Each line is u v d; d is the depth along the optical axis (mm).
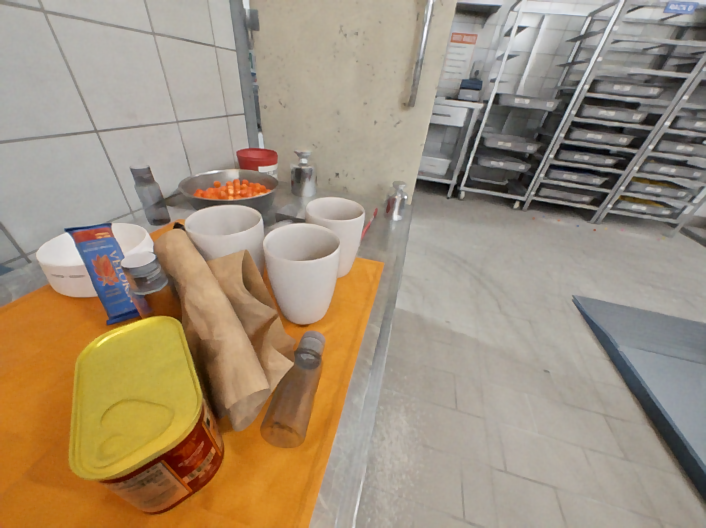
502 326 1314
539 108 2248
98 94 501
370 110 869
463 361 1118
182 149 704
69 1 436
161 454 135
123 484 131
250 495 181
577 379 1099
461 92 2305
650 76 2320
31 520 161
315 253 324
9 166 412
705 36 2144
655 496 785
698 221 2843
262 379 200
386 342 398
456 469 793
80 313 291
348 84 845
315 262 246
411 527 679
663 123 2116
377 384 341
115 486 131
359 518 683
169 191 694
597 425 946
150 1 552
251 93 916
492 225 2349
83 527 161
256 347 241
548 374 1106
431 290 1496
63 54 444
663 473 838
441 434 870
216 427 187
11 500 167
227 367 199
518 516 717
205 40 699
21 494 170
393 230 712
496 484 772
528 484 779
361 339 300
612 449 883
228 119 843
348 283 381
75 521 163
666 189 2372
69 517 164
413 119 851
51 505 167
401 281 1539
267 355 219
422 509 710
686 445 862
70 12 440
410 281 1547
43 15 411
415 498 727
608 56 2340
